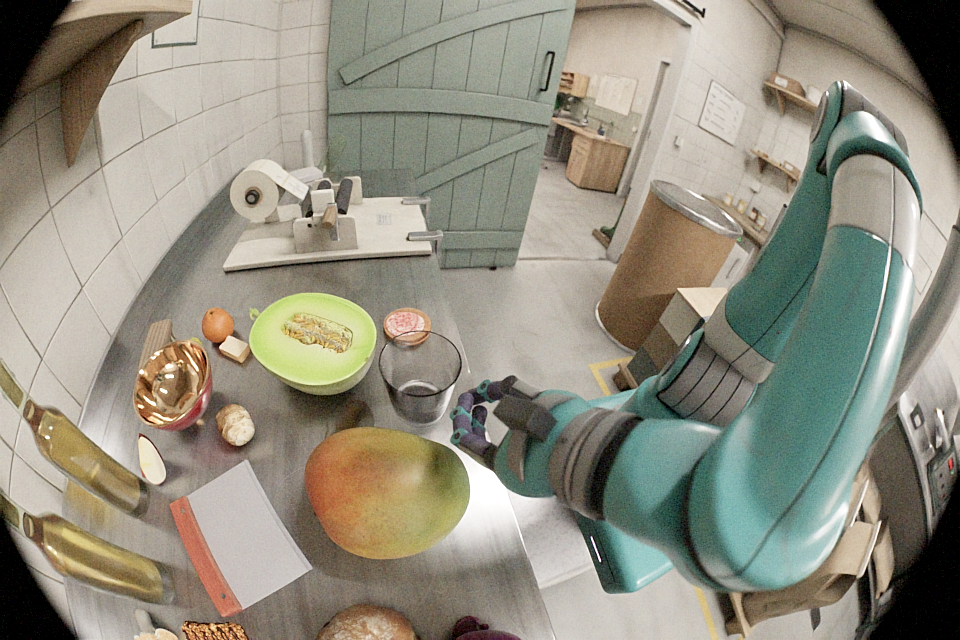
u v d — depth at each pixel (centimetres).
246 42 64.0
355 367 34.1
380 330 48.3
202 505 22.7
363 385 40.7
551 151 478.1
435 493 22.9
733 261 192.9
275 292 51.0
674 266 134.6
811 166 11.8
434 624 20.8
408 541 20.5
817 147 10.3
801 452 5.6
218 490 24.8
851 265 5.9
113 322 31.4
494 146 155.5
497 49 118.4
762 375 22.1
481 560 26.6
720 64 130.4
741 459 7.3
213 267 53.7
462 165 159.5
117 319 32.6
